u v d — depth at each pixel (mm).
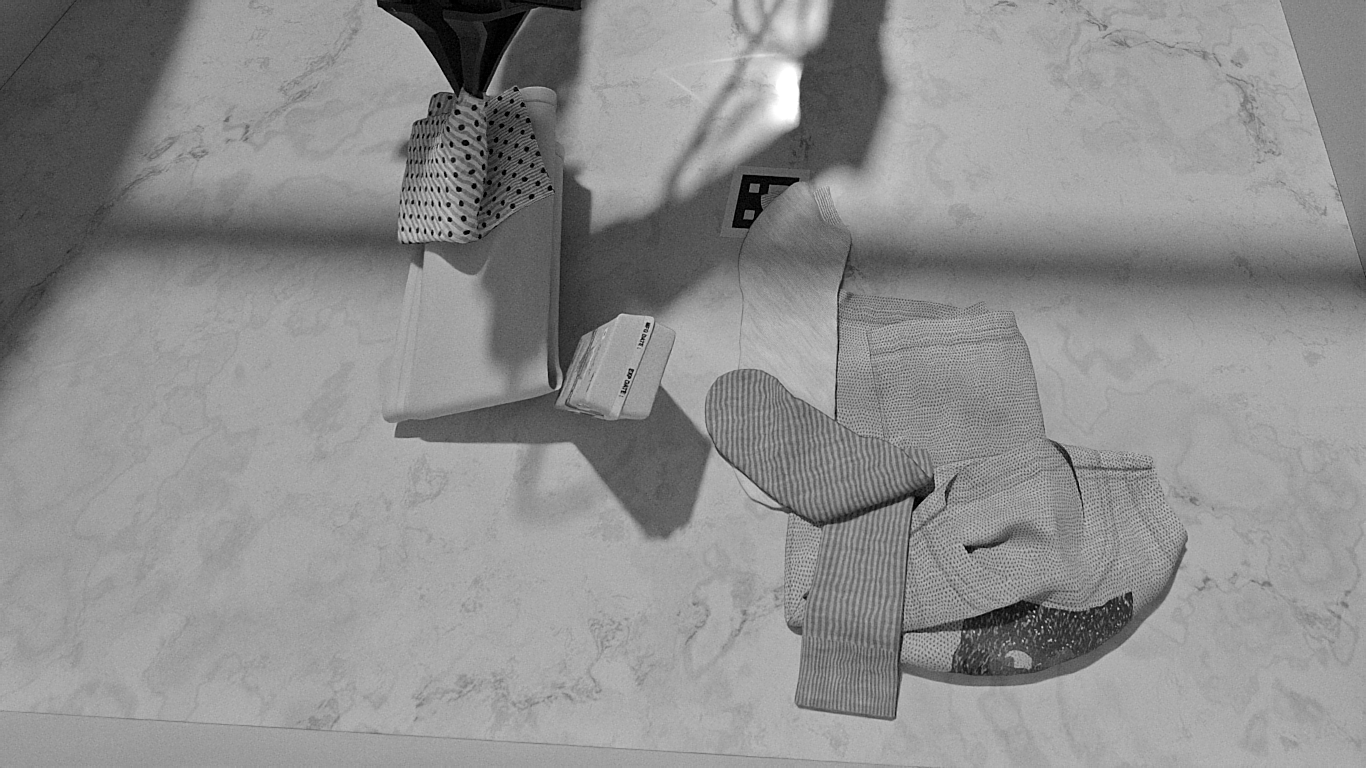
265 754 384
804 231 593
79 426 531
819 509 484
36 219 620
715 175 633
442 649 458
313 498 504
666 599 470
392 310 574
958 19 723
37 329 570
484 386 504
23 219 620
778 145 649
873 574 461
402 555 485
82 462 518
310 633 463
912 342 537
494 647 458
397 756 393
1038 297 572
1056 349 550
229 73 700
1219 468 505
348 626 465
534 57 705
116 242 608
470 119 509
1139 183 624
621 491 503
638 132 658
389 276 589
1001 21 721
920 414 518
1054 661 439
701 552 483
